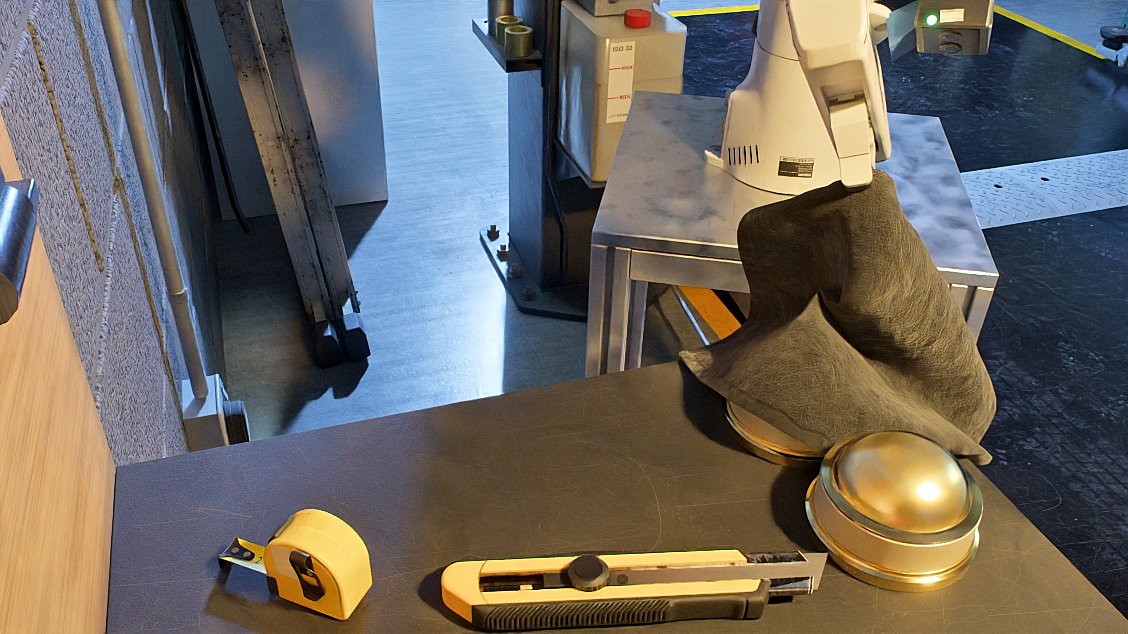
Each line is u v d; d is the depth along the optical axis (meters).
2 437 0.384
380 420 0.645
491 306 2.381
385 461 0.612
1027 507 1.855
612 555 0.529
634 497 0.592
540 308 2.347
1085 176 3.042
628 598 0.506
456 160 3.063
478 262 2.552
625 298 0.992
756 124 1.023
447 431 0.638
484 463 0.613
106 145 0.947
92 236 0.793
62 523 0.453
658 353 2.237
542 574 0.521
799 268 0.655
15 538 0.378
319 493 0.588
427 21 4.215
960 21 0.569
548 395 0.671
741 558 0.530
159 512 0.571
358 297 2.398
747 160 1.042
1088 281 2.552
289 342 2.235
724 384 0.635
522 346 2.246
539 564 0.523
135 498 0.580
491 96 3.516
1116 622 0.523
